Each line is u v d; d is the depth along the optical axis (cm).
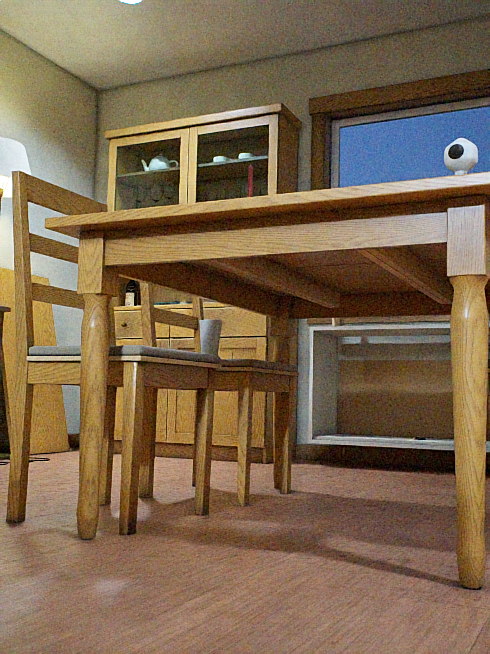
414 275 201.9
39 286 212.9
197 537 182.6
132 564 151.9
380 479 329.9
